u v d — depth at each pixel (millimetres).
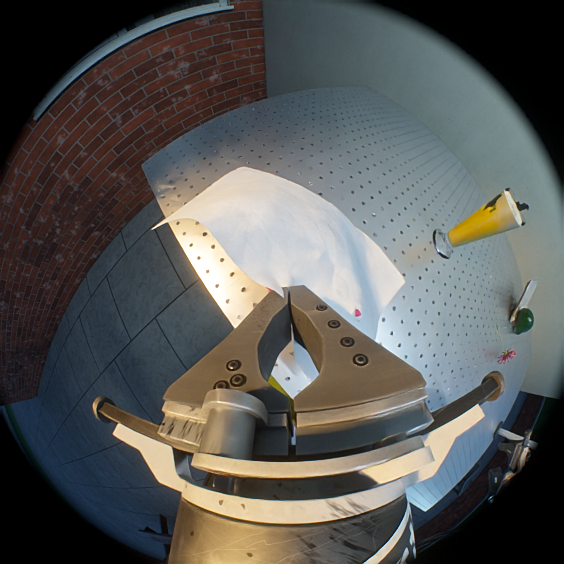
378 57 204
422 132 293
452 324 222
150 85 350
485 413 184
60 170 323
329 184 252
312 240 125
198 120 782
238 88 683
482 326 219
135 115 462
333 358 57
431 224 246
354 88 319
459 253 240
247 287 231
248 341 70
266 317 84
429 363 215
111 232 1021
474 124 159
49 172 259
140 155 728
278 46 369
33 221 317
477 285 231
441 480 157
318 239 129
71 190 482
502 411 173
